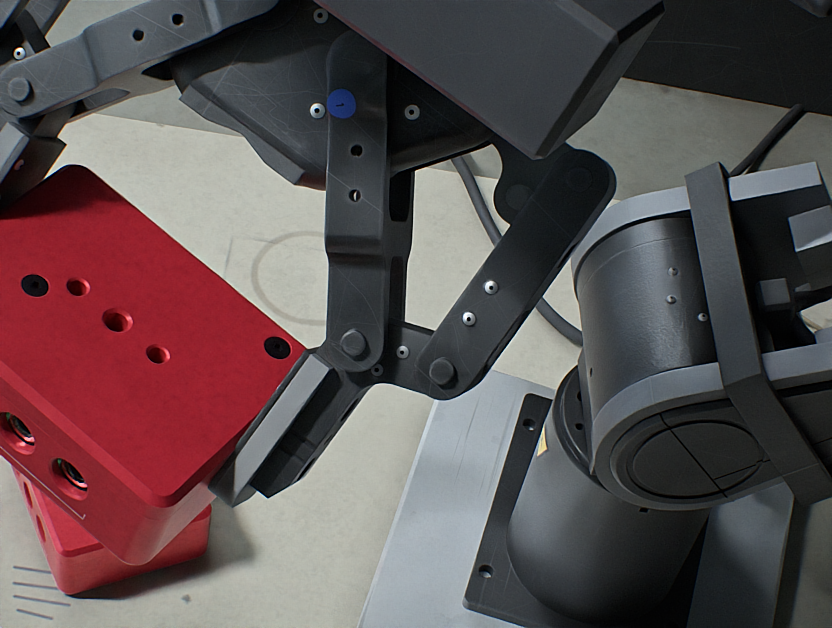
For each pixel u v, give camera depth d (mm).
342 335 358
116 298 374
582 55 270
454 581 627
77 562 594
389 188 380
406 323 372
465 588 625
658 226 543
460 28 276
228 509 645
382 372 362
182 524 373
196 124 818
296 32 358
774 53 862
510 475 654
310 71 358
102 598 613
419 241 745
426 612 617
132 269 380
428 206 759
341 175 352
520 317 371
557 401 580
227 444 362
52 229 379
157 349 372
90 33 361
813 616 652
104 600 612
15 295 366
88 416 354
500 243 352
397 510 644
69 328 365
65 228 381
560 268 369
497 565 628
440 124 354
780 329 537
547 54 272
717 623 631
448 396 355
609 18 271
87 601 611
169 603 616
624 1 280
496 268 352
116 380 362
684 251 536
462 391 354
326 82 358
